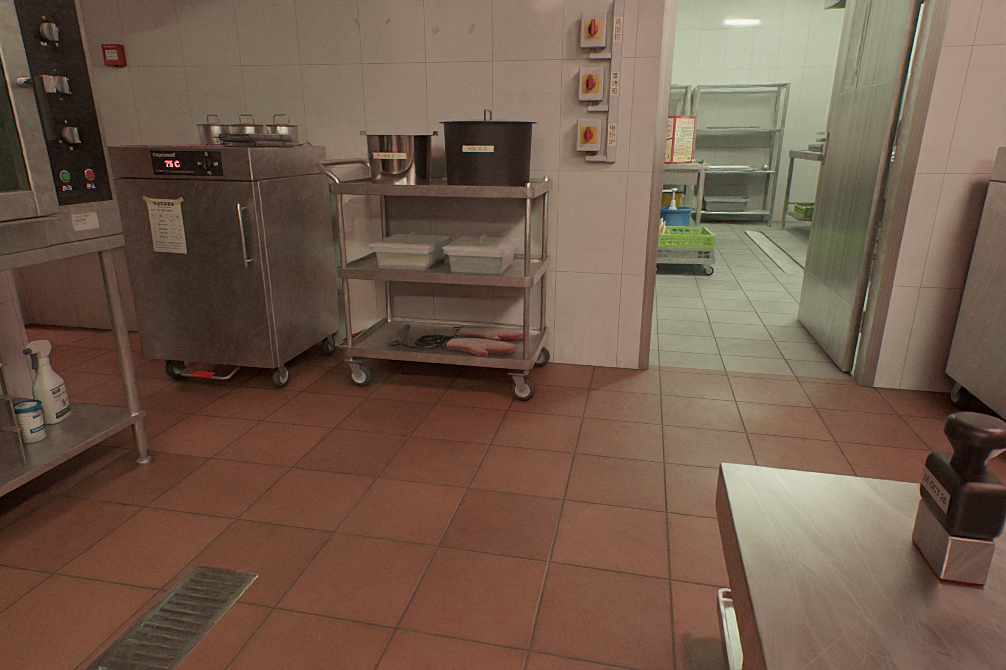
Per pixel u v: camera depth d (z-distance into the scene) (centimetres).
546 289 297.8
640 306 290.6
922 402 263.1
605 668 131.7
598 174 277.6
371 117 291.9
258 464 212.5
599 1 258.0
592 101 266.0
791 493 46.4
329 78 290.9
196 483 201.1
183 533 176.1
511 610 147.4
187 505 189.3
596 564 163.2
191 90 307.1
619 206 279.6
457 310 310.7
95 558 166.2
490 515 183.9
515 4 265.0
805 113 773.4
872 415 250.7
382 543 171.4
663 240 495.4
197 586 155.9
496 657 134.3
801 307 372.0
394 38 279.5
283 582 156.7
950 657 32.1
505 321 306.9
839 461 215.3
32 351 191.9
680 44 780.4
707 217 831.9
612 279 289.7
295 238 271.6
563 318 300.2
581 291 294.5
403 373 293.5
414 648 136.7
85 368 299.7
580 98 263.6
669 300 424.5
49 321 366.8
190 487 198.9
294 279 272.9
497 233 295.0
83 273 352.0
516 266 274.2
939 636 33.4
